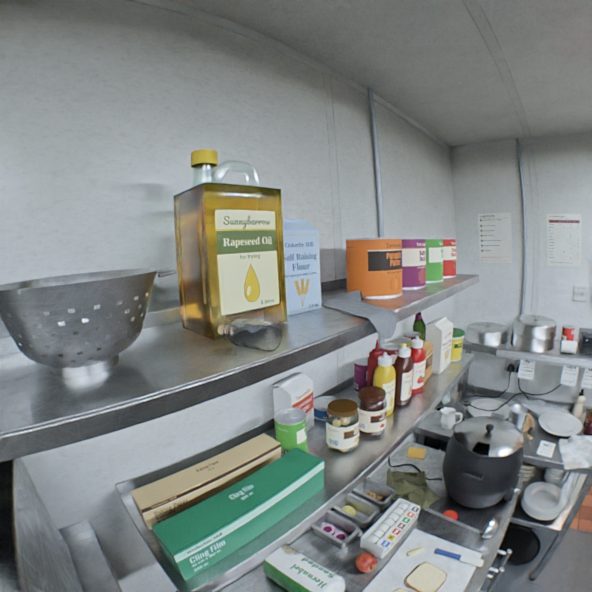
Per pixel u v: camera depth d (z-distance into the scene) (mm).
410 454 1368
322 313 646
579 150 1170
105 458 510
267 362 402
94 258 500
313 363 927
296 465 552
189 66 584
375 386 792
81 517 456
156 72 535
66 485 445
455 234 1821
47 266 440
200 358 403
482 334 1458
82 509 461
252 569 794
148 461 576
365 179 1069
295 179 833
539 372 1489
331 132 929
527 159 1411
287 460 569
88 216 486
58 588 203
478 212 1692
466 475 892
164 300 602
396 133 1234
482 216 1675
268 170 766
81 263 483
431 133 1517
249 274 511
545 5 409
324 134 906
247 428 764
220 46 629
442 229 1640
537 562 1072
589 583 723
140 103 524
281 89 775
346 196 994
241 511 429
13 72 337
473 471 896
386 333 579
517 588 955
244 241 500
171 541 352
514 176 1489
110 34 448
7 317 257
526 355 1248
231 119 677
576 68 618
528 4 431
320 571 680
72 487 454
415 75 921
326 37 728
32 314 254
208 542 368
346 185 992
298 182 841
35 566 181
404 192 1287
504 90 915
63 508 433
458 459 965
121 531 515
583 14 375
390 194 1199
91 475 485
